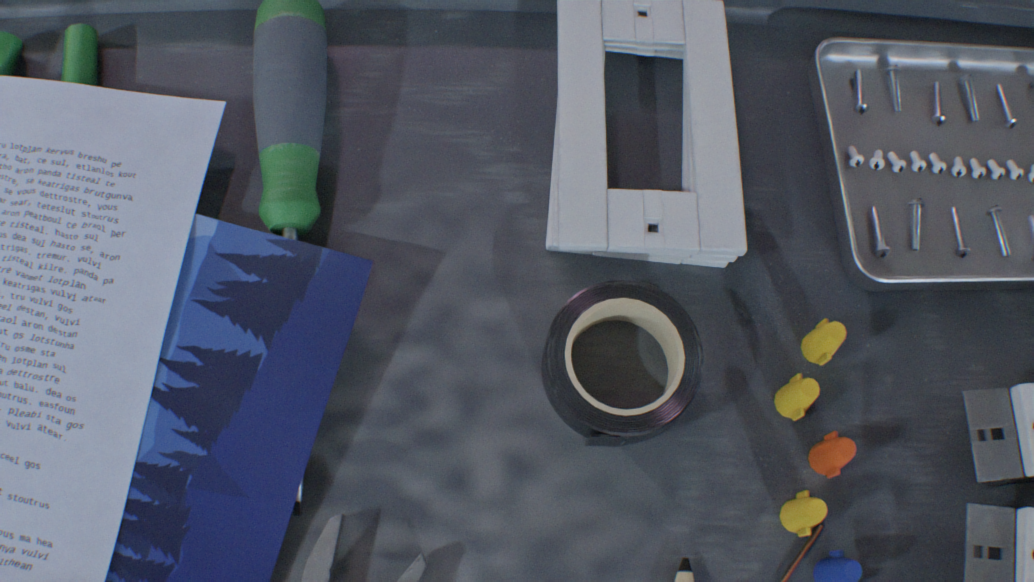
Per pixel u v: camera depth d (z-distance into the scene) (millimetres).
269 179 323
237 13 371
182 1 371
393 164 348
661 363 323
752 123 356
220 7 371
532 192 345
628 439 303
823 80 345
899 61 363
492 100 357
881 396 320
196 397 312
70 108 337
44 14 371
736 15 372
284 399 307
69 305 314
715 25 350
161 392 312
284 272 319
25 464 296
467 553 301
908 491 309
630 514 306
